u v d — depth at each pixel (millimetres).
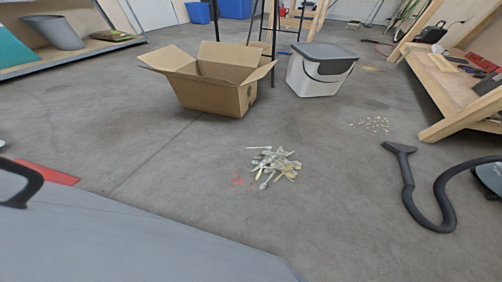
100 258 107
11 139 787
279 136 899
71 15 1543
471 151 894
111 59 1518
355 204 645
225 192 653
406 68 1751
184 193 641
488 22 1394
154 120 940
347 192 681
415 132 986
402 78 1555
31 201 196
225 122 960
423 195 689
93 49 1477
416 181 737
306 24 1952
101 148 777
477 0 1673
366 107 1157
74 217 187
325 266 500
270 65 823
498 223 621
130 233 196
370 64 1781
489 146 931
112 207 378
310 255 518
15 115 909
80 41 1443
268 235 552
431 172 777
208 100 914
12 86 1113
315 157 806
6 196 183
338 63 976
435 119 1095
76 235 134
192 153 784
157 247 174
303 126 971
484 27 1426
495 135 1005
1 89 1081
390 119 1068
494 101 648
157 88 1193
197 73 1055
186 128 906
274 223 580
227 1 2946
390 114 1110
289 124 978
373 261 516
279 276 224
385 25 3542
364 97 1257
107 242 141
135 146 796
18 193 155
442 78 1032
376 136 941
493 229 605
